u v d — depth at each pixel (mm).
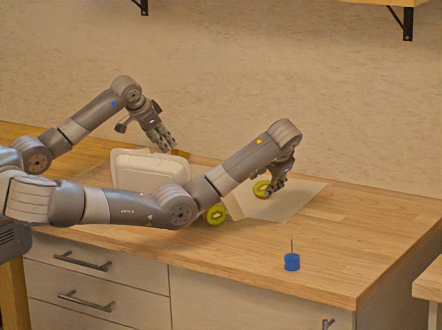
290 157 2330
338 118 2598
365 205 2492
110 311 2433
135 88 2551
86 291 2514
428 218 2402
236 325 2275
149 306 2409
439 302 1982
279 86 2663
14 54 3162
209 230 2376
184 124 2886
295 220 2416
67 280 2538
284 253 2240
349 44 2505
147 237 2349
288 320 2186
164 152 2745
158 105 2656
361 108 2551
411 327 2427
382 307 2227
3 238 2115
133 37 2875
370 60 2489
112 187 2670
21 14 3084
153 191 2218
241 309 2250
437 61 2393
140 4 2813
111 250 2412
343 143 2617
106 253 2425
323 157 2666
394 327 2320
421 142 2492
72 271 2517
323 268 2160
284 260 2151
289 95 2656
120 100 2543
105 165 2839
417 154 2510
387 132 2535
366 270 2144
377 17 2438
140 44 2870
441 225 2418
